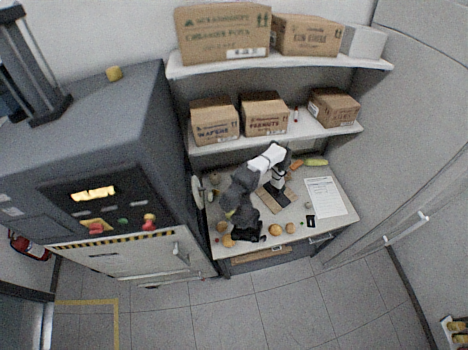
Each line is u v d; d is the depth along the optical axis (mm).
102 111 428
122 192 441
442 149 523
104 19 503
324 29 512
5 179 313
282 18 505
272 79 877
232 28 469
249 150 1239
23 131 411
